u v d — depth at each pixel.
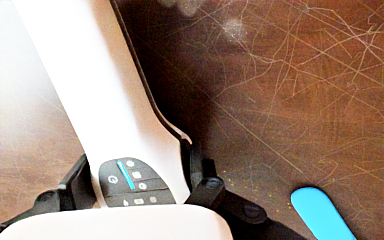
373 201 0.191
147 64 0.190
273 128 0.187
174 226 0.097
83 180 0.168
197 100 0.192
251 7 0.162
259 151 0.196
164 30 0.178
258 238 0.108
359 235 0.202
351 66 0.162
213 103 0.190
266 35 0.165
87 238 0.097
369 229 0.199
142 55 0.188
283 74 0.172
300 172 0.195
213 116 0.194
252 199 0.213
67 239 0.099
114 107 0.138
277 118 0.183
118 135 0.144
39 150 0.245
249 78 0.178
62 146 0.237
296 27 0.160
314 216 0.197
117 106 0.138
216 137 0.199
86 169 0.174
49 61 0.138
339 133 0.178
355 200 0.193
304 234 0.213
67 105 0.145
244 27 0.167
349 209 0.197
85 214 0.114
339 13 0.153
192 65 0.183
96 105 0.140
